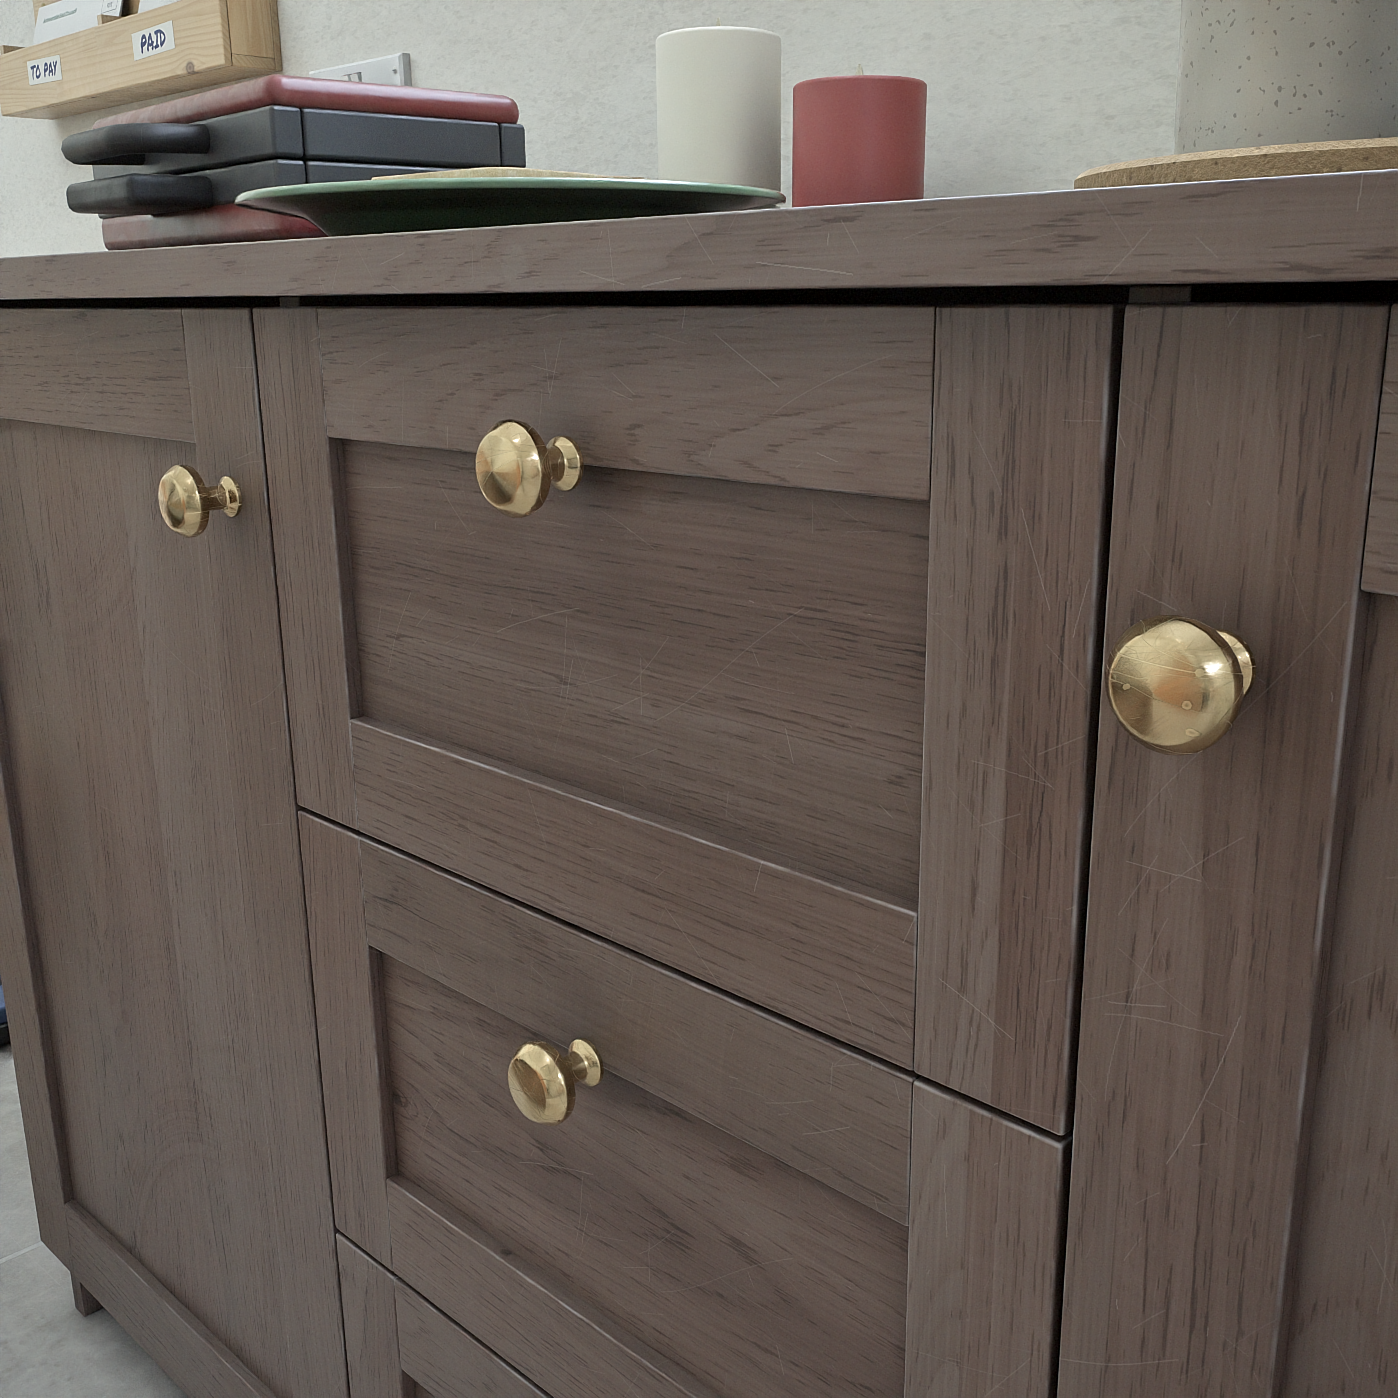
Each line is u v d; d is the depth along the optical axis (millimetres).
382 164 862
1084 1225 435
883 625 454
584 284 479
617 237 464
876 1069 483
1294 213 317
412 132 868
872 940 473
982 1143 457
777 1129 523
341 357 621
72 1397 1110
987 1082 450
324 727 693
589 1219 633
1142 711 352
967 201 373
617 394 506
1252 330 347
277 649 710
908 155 811
